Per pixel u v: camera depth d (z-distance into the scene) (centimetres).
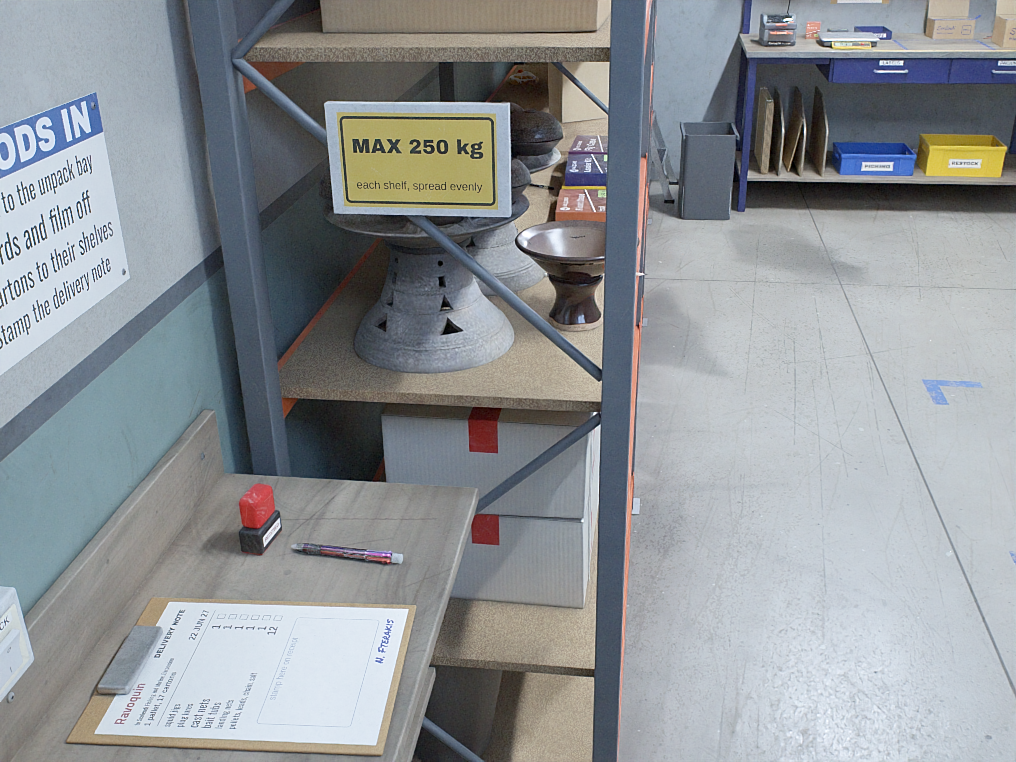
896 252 537.5
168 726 102.6
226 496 142.0
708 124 603.9
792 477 339.7
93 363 114.8
